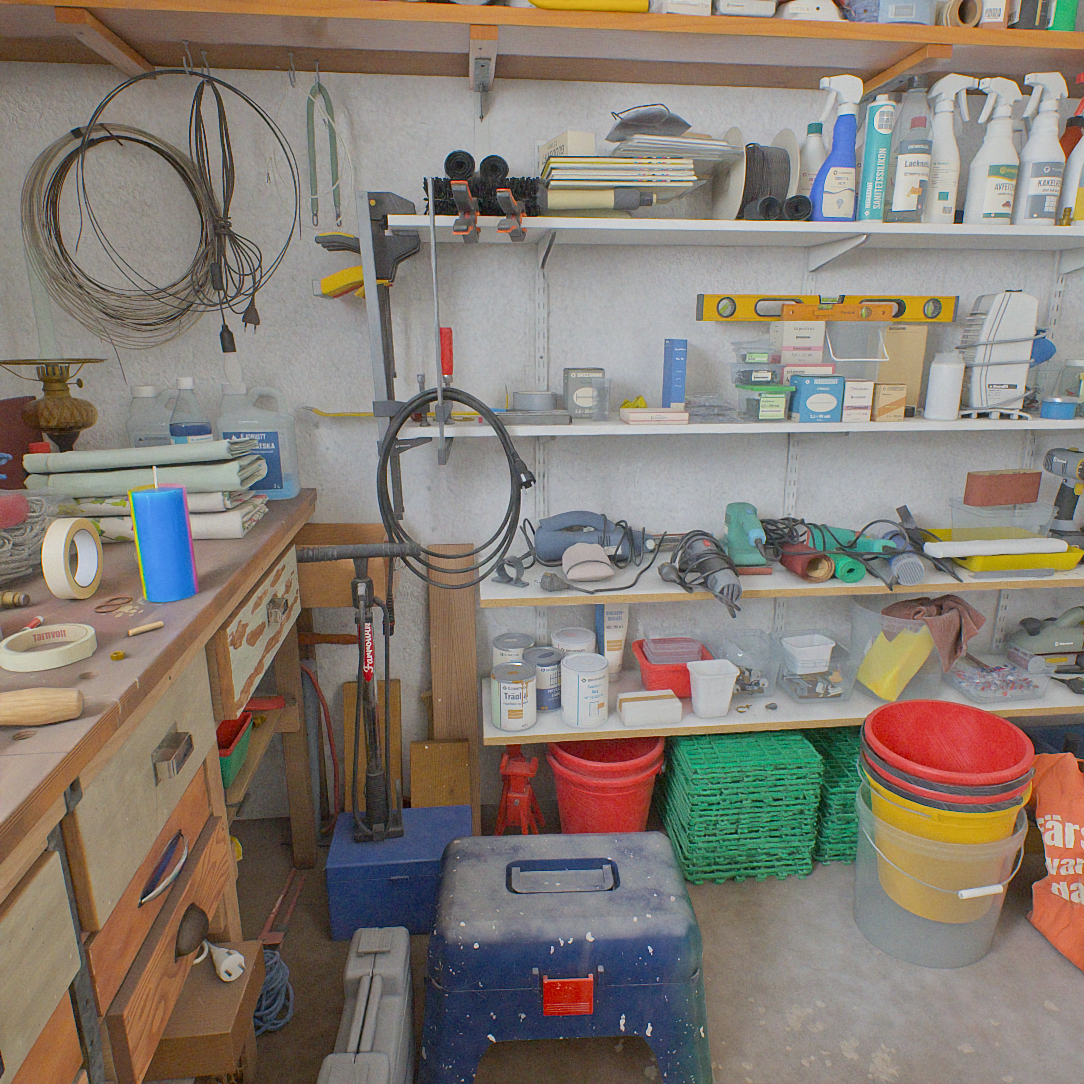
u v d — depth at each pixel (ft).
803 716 5.708
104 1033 2.611
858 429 5.192
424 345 5.635
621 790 5.687
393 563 5.070
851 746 6.406
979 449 6.324
